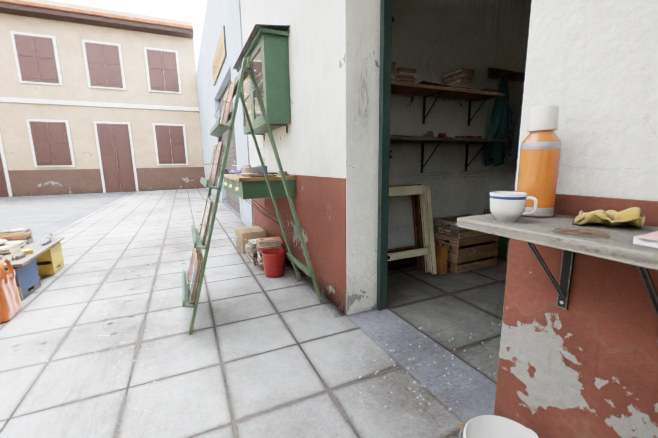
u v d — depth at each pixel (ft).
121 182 41.148
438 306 7.001
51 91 37.074
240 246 11.642
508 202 2.289
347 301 6.595
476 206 10.569
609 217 2.066
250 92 10.095
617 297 2.341
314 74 7.062
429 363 5.023
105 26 38.063
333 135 6.463
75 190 39.426
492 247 9.539
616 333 2.366
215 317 6.669
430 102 9.123
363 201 6.375
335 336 5.855
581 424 2.644
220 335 5.958
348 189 6.190
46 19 35.925
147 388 4.565
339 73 5.995
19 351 5.547
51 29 36.231
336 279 6.913
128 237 14.426
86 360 5.254
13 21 34.843
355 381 4.637
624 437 2.378
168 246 12.674
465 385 4.515
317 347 5.514
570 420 2.721
